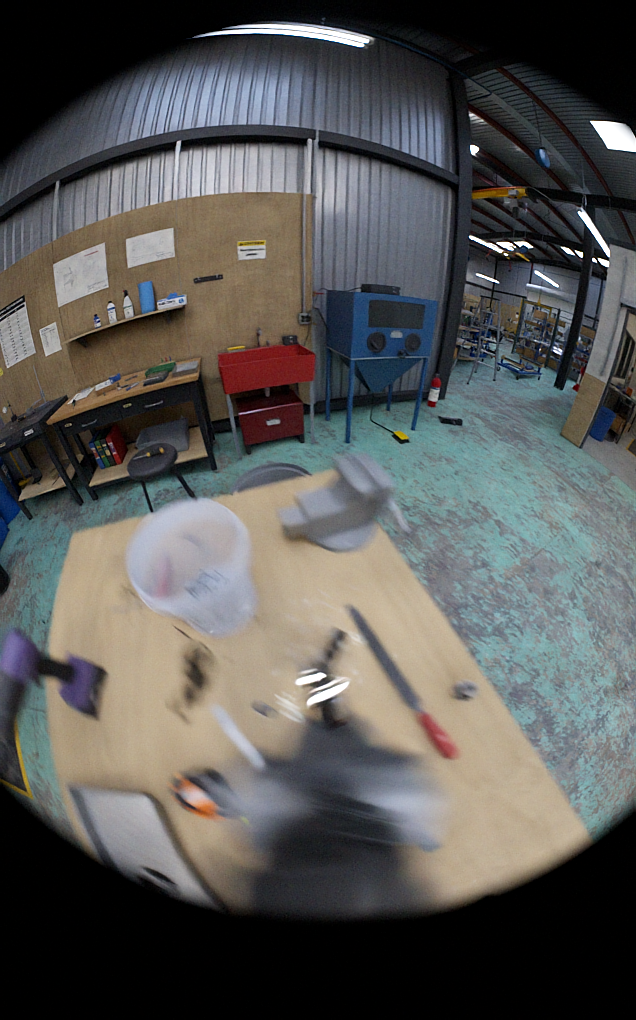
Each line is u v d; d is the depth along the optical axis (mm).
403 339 2168
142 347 1866
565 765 398
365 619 464
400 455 2501
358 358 2129
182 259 1568
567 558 1479
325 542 591
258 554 579
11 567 1100
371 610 479
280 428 2436
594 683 716
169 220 1289
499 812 119
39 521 1562
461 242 2271
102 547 542
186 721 278
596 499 1983
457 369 5309
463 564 1538
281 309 2206
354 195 1770
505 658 1019
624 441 3262
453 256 2497
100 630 371
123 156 638
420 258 2440
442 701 326
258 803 50
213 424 2644
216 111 680
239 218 1525
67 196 628
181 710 292
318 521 547
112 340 1687
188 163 1034
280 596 500
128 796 106
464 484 2174
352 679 371
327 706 166
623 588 1149
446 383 3570
